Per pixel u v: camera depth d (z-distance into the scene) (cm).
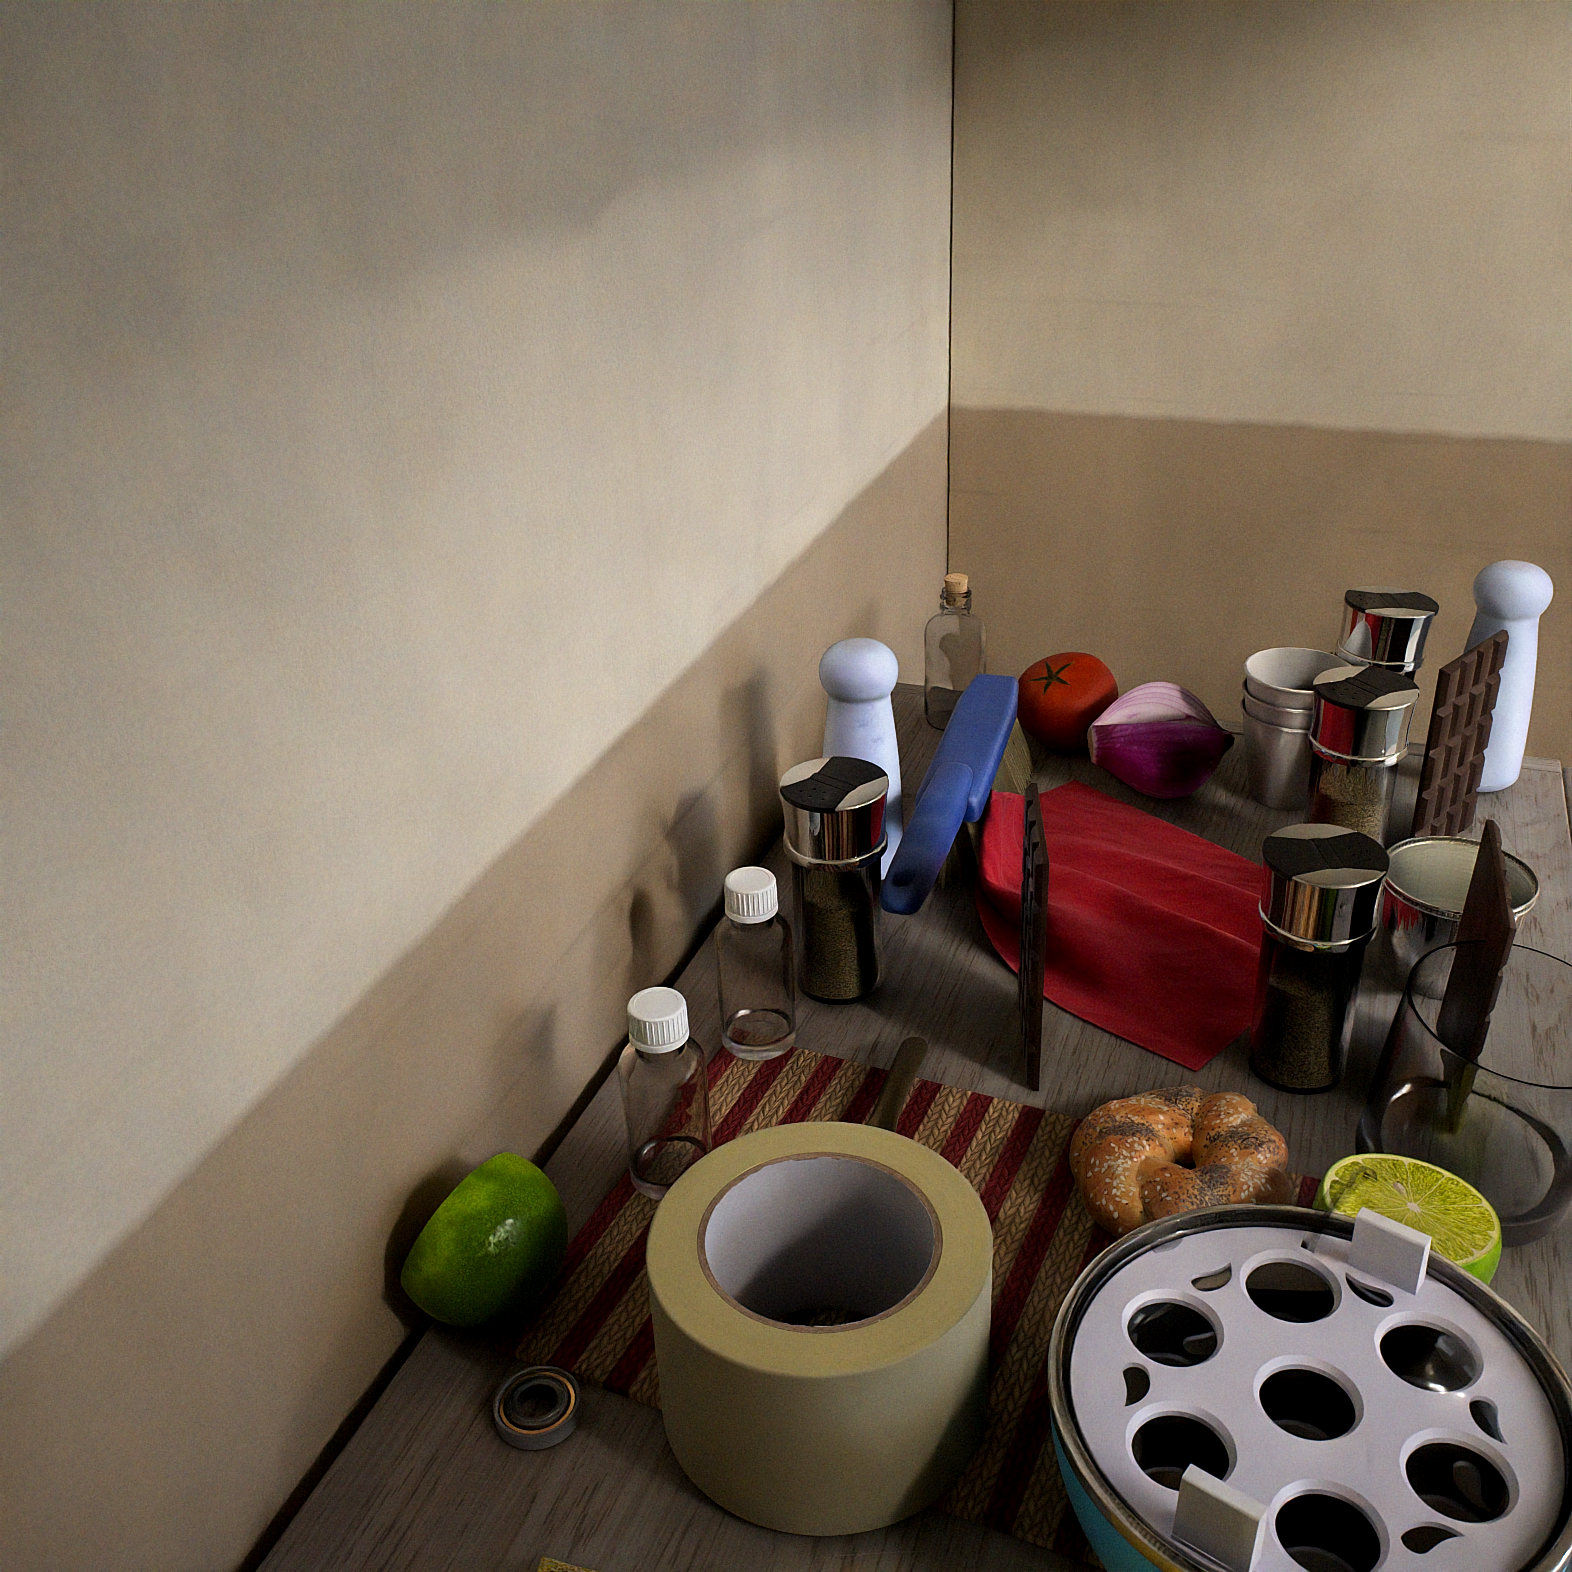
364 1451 55.1
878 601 108.3
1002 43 106.1
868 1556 50.9
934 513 119.4
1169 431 114.3
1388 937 76.1
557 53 58.5
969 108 108.7
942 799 80.1
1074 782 95.7
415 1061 58.5
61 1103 41.7
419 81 50.7
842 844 72.0
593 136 61.9
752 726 87.9
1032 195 110.0
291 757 49.0
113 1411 45.2
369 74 48.2
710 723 81.9
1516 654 87.9
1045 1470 53.0
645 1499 53.0
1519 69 96.9
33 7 36.3
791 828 72.9
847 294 93.5
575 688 66.8
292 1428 54.0
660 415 71.1
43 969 40.5
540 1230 57.7
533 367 59.9
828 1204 57.0
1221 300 108.9
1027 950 69.9
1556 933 80.2
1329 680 81.0
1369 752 79.3
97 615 40.6
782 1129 57.3
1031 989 68.4
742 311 78.6
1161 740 89.5
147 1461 47.0
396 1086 57.4
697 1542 51.5
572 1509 52.7
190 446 43.0
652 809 76.2
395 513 52.6
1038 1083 70.5
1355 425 109.8
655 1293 50.7
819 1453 49.1
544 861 66.2
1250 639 119.5
